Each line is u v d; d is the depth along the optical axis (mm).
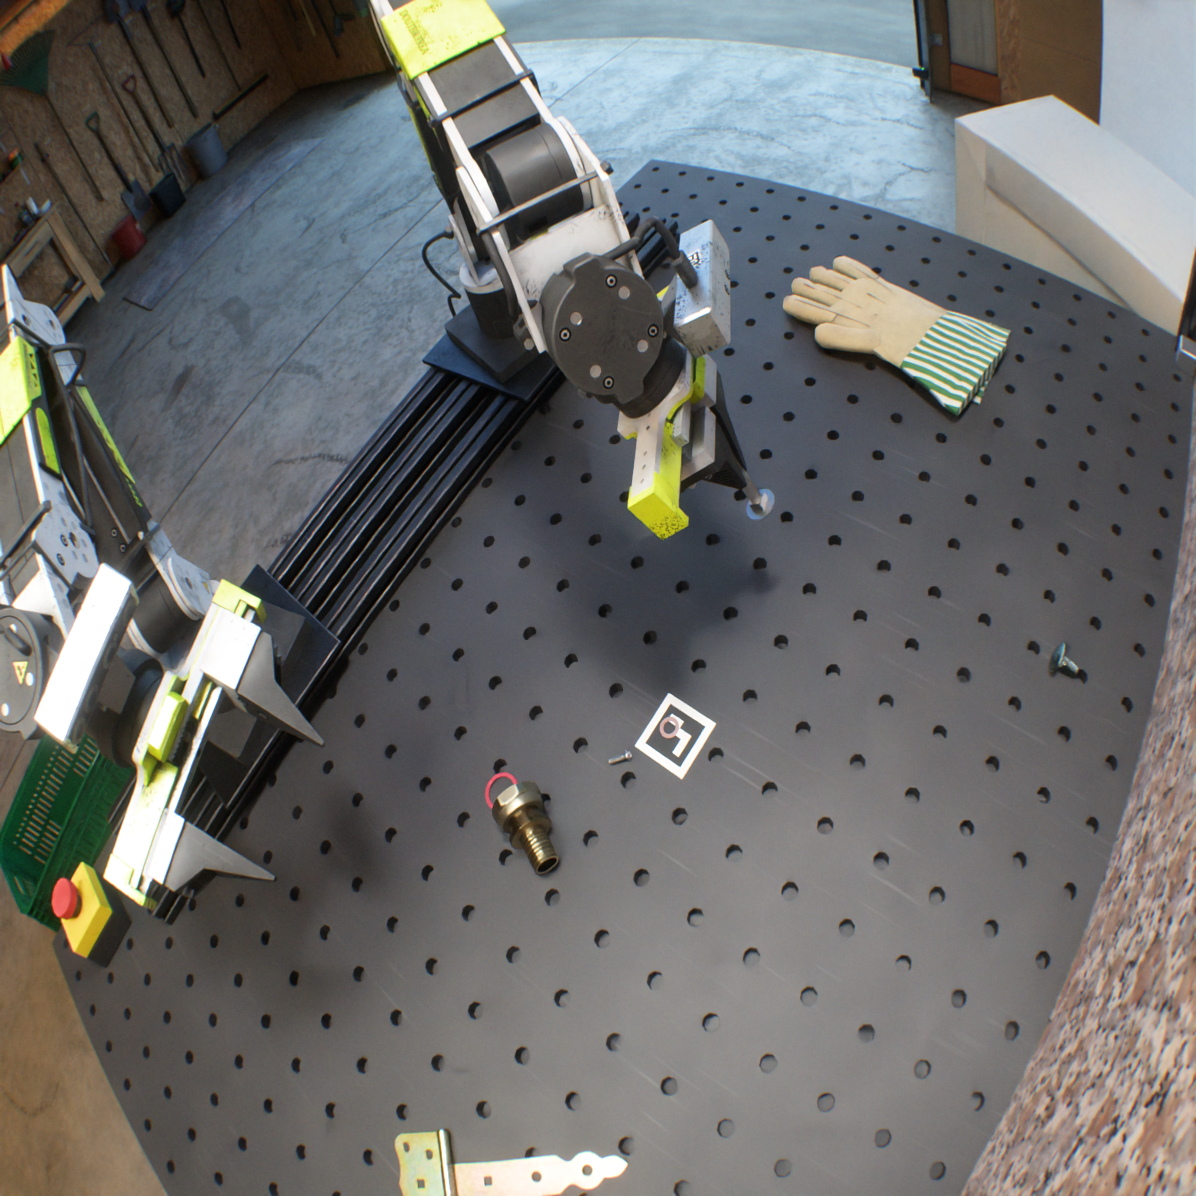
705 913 520
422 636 718
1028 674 524
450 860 597
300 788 673
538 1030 509
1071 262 1005
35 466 393
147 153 4562
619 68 3419
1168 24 1084
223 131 5145
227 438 2643
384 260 2940
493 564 736
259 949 599
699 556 672
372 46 4607
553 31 4128
